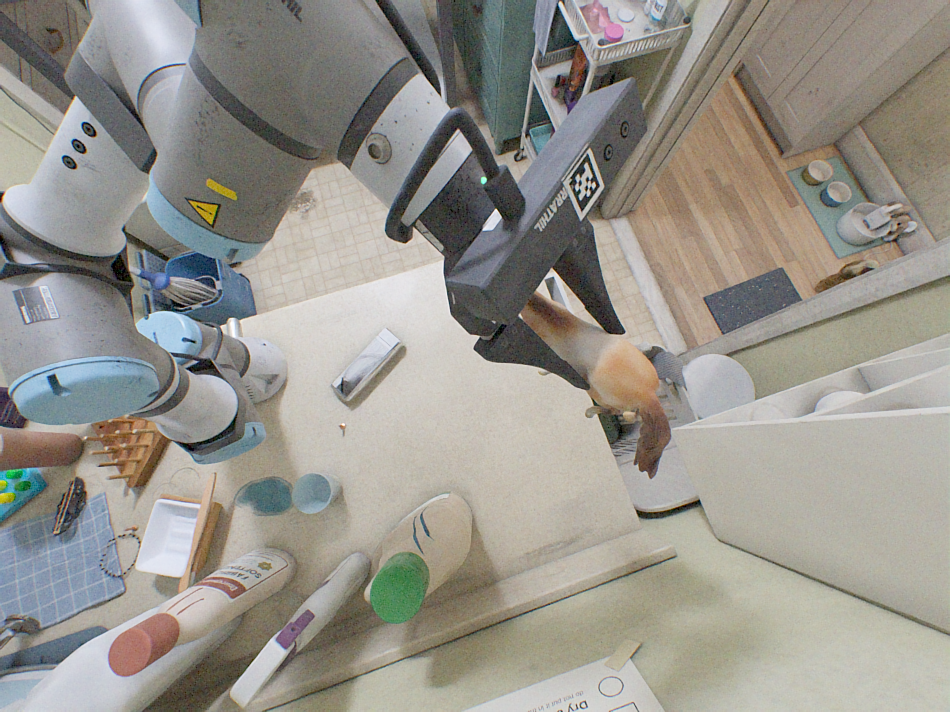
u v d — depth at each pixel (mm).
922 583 267
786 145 1834
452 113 119
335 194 1783
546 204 140
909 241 1703
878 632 285
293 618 425
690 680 299
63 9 1402
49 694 365
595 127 145
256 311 1645
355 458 628
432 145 126
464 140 177
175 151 171
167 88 175
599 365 262
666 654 335
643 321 1659
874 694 240
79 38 1438
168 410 345
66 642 562
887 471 266
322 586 473
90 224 254
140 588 582
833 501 316
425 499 615
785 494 366
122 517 604
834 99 1554
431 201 183
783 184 1819
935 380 337
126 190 248
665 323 1653
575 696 318
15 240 245
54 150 225
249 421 477
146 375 269
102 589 578
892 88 1563
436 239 201
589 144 144
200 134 164
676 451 946
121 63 186
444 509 451
